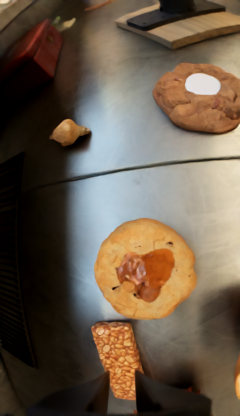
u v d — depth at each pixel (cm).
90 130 18.6
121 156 16.6
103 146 17.6
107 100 18.1
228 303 11.3
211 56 12.8
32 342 19.9
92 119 18.7
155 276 12.3
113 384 13.0
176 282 11.6
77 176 18.6
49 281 19.0
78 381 16.2
